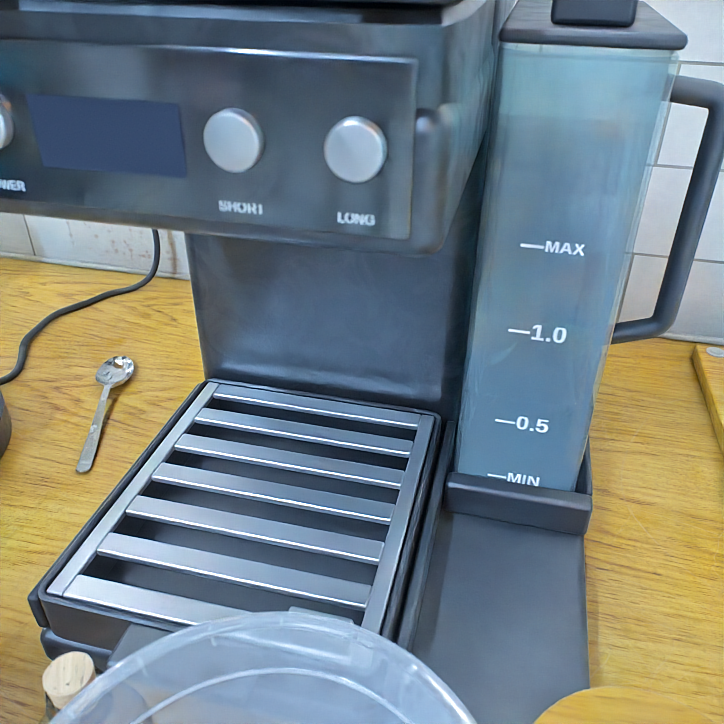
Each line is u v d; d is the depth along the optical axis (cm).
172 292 66.4
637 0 25.2
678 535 40.3
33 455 45.7
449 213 20.3
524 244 29.8
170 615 28.3
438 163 18.7
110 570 33.4
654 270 57.3
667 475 44.7
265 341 41.3
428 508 34.8
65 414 49.6
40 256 72.0
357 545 31.6
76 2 18.9
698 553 39.1
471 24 19.9
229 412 40.2
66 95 19.9
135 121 19.8
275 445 41.6
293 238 20.9
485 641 30.7
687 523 41.1
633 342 59.2
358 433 38.7
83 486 43.2
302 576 30.1
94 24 18.8
